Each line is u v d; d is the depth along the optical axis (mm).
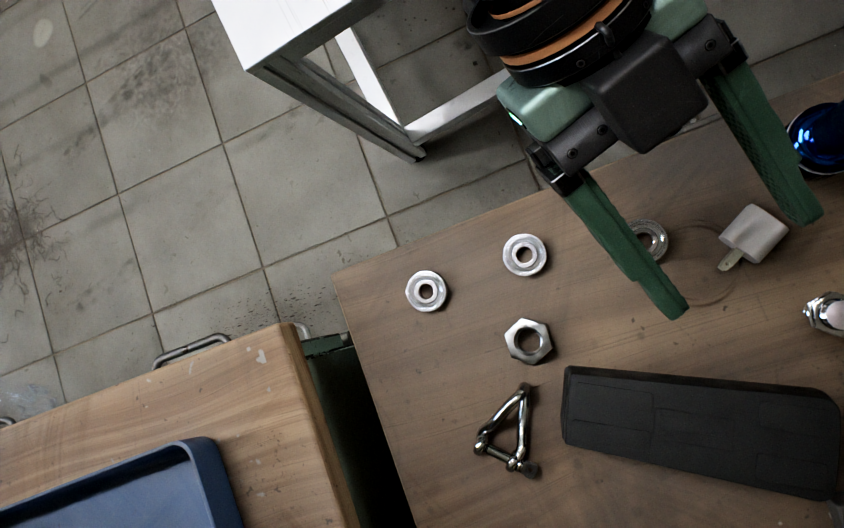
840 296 420
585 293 522
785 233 459
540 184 1376
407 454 560
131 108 1727
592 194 317
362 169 1507
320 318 1515
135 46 1736
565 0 255
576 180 312
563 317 526
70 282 1753
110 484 578
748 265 487
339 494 522
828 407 410
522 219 542
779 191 332
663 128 273
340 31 808
